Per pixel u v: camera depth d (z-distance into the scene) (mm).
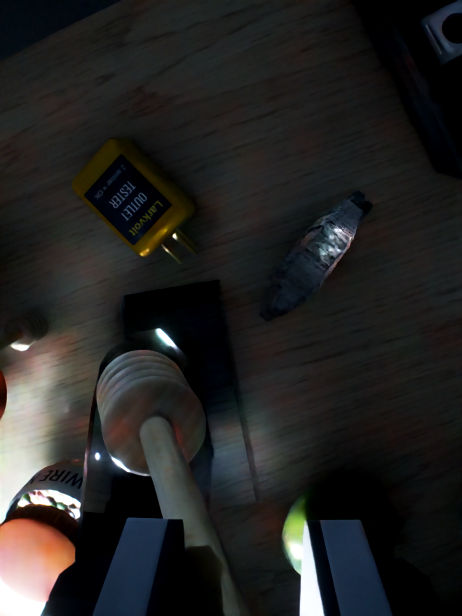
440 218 422
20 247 462
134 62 428
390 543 417
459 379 439
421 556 466
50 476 446
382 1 275
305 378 453
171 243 447
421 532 463
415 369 442
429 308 433
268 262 441
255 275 444
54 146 446
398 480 458
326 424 457
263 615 492
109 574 75
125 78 431
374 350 443
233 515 479
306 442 461
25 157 450
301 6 408
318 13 408
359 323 441
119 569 76
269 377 456
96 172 412
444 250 425
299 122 422
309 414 457
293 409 458
